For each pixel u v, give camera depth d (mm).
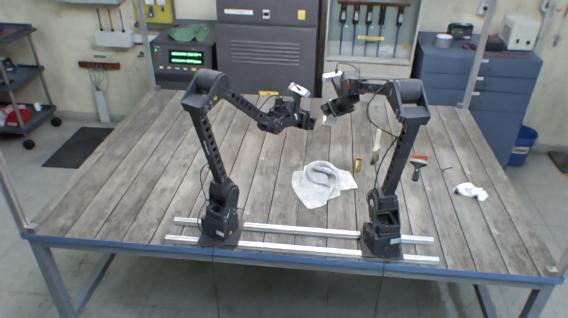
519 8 2916
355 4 2667
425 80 2725
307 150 2037
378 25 2731
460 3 2937
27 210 2725
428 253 1482
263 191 1759
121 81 3529
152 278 2283
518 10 2923
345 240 1528
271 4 2425
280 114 1588
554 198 2952
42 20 3316
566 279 2339
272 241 1515
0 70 2982
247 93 2672
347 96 1595
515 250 1504
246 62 2559
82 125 3677
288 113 1610
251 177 1841
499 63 2618
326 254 1457
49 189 2913
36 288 2210
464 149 2077
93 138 3488
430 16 3004
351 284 2278
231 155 1985
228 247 1481
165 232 1542
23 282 2241
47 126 3649
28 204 2775
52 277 1653
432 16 3002
